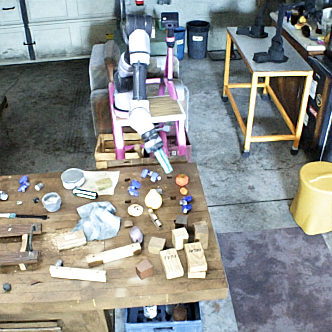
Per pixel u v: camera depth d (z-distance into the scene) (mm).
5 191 1838
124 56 1875
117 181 1885
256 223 2845
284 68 3022
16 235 1559
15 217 1697
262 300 2317
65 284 1412
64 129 3936
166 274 1423
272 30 3762
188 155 3226
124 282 1419
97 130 3424
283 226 2811
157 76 3866
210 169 3367
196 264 1397
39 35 5158
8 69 5228
